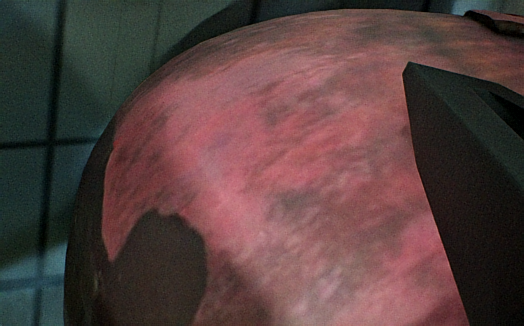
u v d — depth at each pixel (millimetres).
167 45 150
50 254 166
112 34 146
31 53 144
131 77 151
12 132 150
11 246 163
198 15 148
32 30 142
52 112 150
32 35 142
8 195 157
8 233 161
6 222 159
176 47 150
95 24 144
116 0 143
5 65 143
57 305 173
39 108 149
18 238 162
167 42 149
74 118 152
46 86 147
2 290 167
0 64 143
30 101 148
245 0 149
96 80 149
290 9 153
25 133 151
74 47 145
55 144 154
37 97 148
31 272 167
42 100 149
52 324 175
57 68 146
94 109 152
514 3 165
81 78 148
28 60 144
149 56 150
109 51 147
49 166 156
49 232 163
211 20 150
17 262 165
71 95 150
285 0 152
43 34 142
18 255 164
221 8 149
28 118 150
